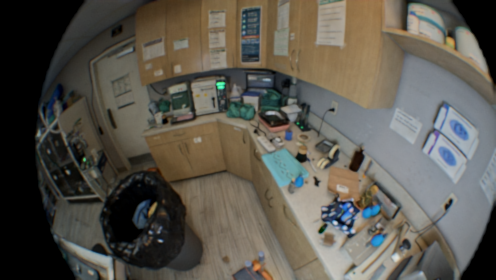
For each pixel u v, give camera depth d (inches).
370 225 20.03
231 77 74.47
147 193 31.85
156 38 37.64
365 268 13.53
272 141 44.60
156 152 56.75
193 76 65.72
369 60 16.68
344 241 20.39
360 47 17.19
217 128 63.72
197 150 65.71
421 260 7.21
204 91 56.03
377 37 13.42
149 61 42.06
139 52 37.01
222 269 39.60
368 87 18.70
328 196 29.25
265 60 54.40
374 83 17.74
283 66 42.92
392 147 26.21
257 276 36.80
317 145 44.08
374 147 31.56
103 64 34.06
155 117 54.00
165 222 21.59
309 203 27.99
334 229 22.72
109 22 18.25
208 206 63.11
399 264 12.34
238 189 73.13
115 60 38.51
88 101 35.80
